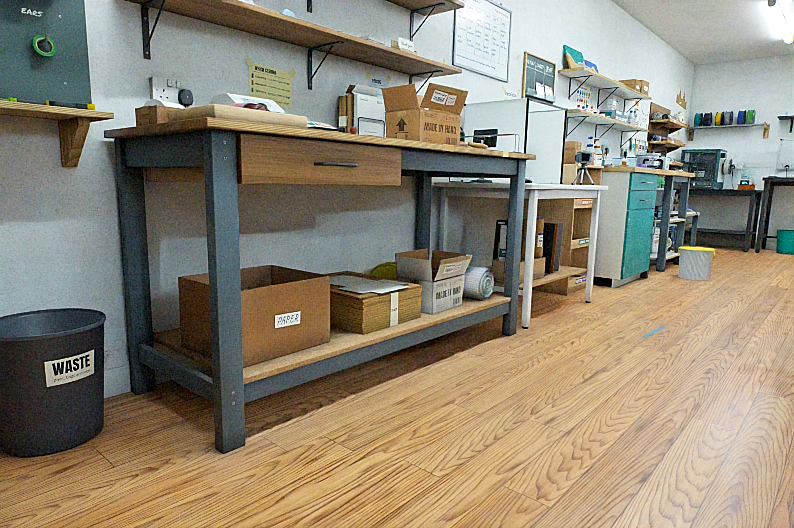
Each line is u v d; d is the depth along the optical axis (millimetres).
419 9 2658
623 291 3779
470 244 3395
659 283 4124
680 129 6830
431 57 2872
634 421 1685
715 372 2151
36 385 1357
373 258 2718
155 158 1542
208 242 1358
